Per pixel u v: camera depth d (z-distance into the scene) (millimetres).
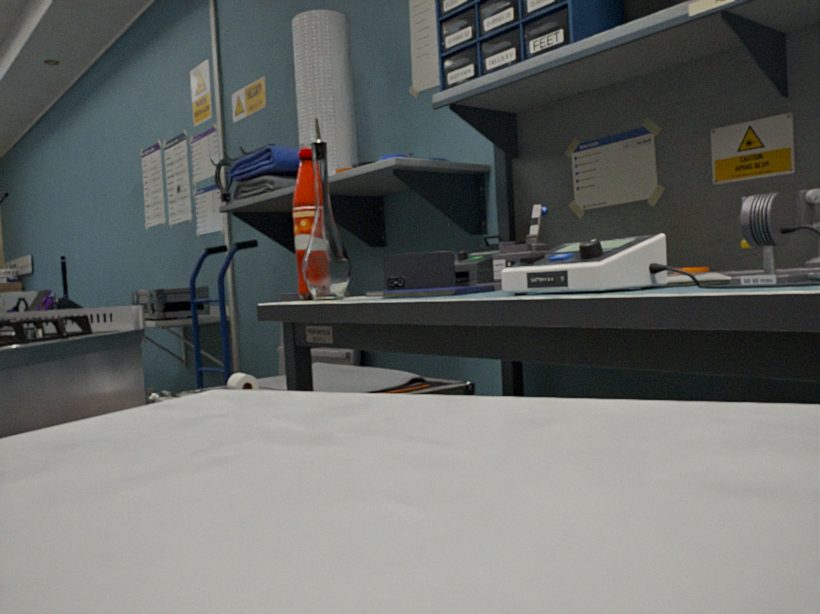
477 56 1584
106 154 4443
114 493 258
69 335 1481
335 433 340
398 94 2134
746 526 190
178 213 3568
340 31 2063
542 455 277
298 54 2068
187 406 447
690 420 323
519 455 279
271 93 2741
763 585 155
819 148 1200
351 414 387
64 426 401
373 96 2232
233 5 2942
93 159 4673
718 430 300
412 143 2099
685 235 1403
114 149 4310
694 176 1380
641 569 167
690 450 271
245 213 2455
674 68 1396
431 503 226
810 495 211
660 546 180
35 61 4493
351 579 171
